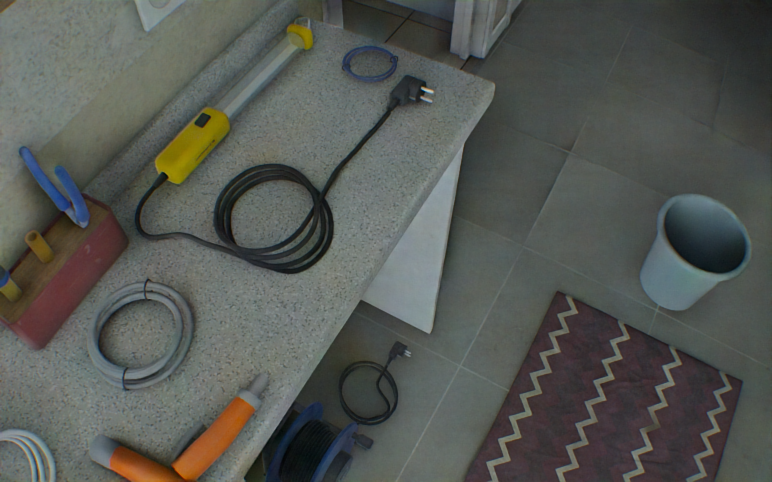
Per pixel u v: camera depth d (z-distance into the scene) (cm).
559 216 191.9
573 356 167.5
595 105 217.2
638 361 166.1
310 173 85.2
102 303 72.5
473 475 151.4
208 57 89.8
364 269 77.4
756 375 163.7
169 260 78.5
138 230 79.5
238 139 88.8
